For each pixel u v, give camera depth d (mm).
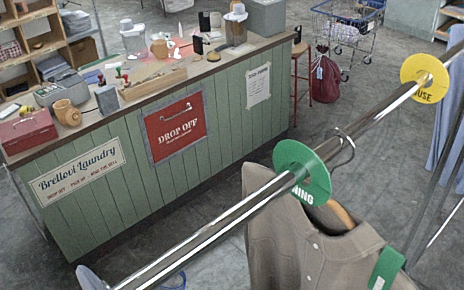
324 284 634
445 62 642
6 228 2417
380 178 2619
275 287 874
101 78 1917
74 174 1813
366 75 3788
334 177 2659
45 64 3239
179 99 2065
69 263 2187
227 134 2489
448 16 4487
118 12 5836
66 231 1941
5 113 1842
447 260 2040
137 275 337
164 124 2077
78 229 1993
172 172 2300
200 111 2220
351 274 580
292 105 3412
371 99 3429
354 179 2630
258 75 2423
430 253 2092
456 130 997
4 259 2211
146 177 2171
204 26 2498
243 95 2417
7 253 2248
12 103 1949
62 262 2193
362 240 522
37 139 1609
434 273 1984
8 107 1888
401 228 2264
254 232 772
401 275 492
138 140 2006
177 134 2179
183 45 2369
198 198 2577
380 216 2350
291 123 3196
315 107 3368
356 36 3468
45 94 1772
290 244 720
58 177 1756
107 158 1910
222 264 2151
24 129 1591
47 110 1704
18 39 3069
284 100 2750
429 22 4292
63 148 1713
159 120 2039
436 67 592
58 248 2278
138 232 2345
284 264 765
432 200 2417
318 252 620
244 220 394
